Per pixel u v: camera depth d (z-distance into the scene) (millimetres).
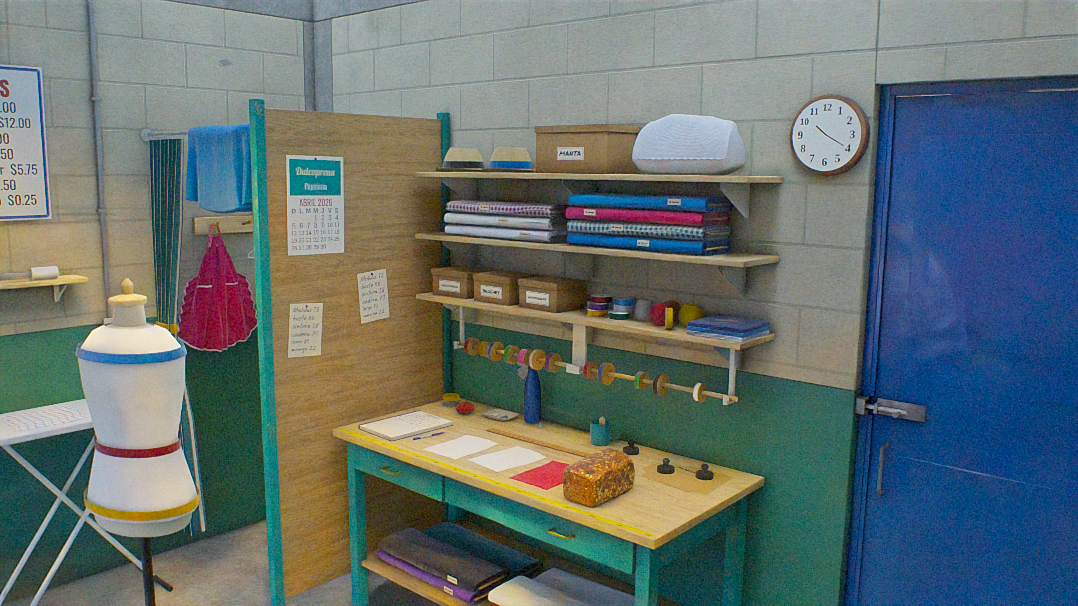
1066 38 2189
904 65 2471
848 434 2710
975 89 2396
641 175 2828
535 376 3462
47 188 3477
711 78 2892
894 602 2729
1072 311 2305
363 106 4150
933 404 2585
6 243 3394
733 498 2742
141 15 3697
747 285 2890
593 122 3243
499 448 3184
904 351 2624
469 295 3534
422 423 3434
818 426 2776
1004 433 2458
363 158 3445
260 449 4396
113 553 3864
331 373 3443
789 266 2782
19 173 3391
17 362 3474
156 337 2155
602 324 3006
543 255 3485
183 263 3974
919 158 2531
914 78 2456
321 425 3433
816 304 2735
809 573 2853
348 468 3427
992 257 2427
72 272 3602
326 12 4266
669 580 3244
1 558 3501
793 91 2705
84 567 3770
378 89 4061
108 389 2121
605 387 3347
